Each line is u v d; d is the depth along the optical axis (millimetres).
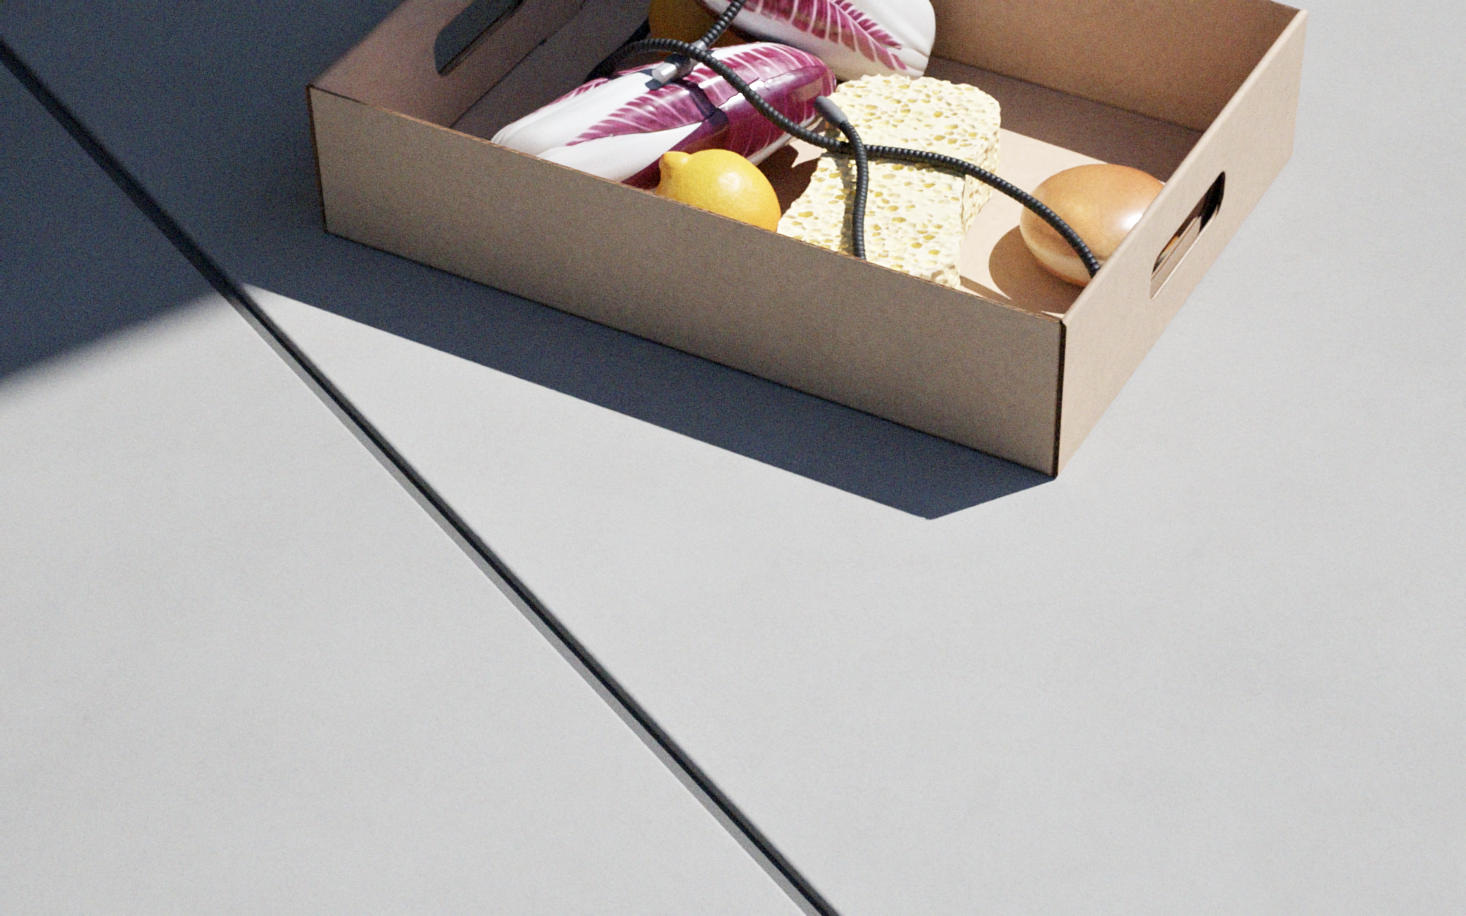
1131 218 1691
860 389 1631
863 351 1615
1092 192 1704
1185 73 1806
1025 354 1561
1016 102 1848
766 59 1759
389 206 1728
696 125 1726
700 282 1644
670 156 1697
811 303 1613
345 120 1706
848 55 1805
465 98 1842
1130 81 1828
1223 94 1800
